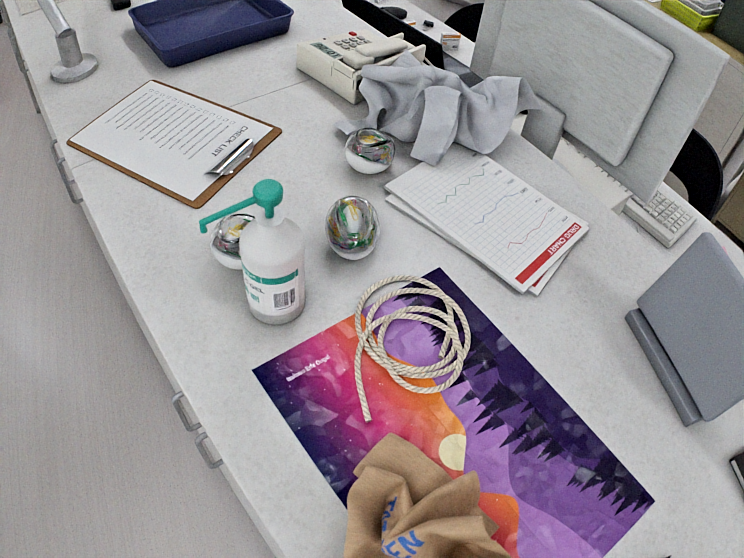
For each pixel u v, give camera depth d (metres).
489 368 0.681
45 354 1.755
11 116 2.538
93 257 2.027
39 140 2.428
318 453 0.597
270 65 1.057
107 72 1.017
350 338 0.691
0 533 1.368
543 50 0.941
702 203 1.517
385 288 0.744
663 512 0.576
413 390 0.648
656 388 0.680
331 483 0.577
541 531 0.559
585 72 0.890
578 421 0.644
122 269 0.726
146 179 0.831
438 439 0.619
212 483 1.561
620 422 0.647
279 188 0.553
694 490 0.593
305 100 0.991
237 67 1.046
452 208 0.831
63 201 2.194
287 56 1.083
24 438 1.563
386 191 0.859
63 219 2.132
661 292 0.695
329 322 0.704
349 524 0.500
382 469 0.539
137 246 0.752
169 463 1.583
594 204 0.888
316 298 0.725
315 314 0.710
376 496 0.537
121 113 0.928
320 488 0.574
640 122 0.859
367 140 0.840
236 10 1.195
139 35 1.112
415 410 0.639
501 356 0.693
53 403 1.651
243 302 0.711
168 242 0.761
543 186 0.902
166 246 0.757
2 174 2.271
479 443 0.619
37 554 1.353
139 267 0.730
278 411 0.624
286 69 1.052
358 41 1.056
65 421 1.620
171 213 0.795
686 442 0.633
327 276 0.748
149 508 1.491
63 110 0.934
